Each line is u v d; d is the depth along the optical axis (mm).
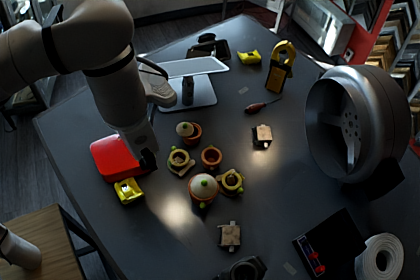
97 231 667
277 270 629
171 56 1055
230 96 950
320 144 762
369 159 545
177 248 658
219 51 1022
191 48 1028
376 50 1884
